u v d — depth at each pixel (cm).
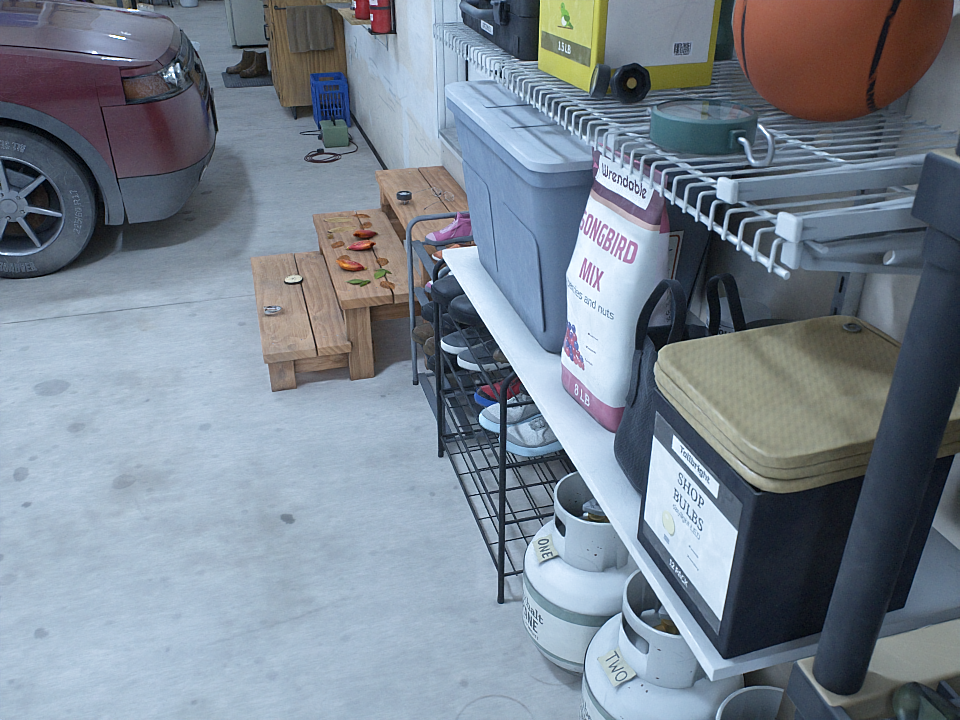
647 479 106.4
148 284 387.7
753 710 143.6
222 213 469.6
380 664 201.2
